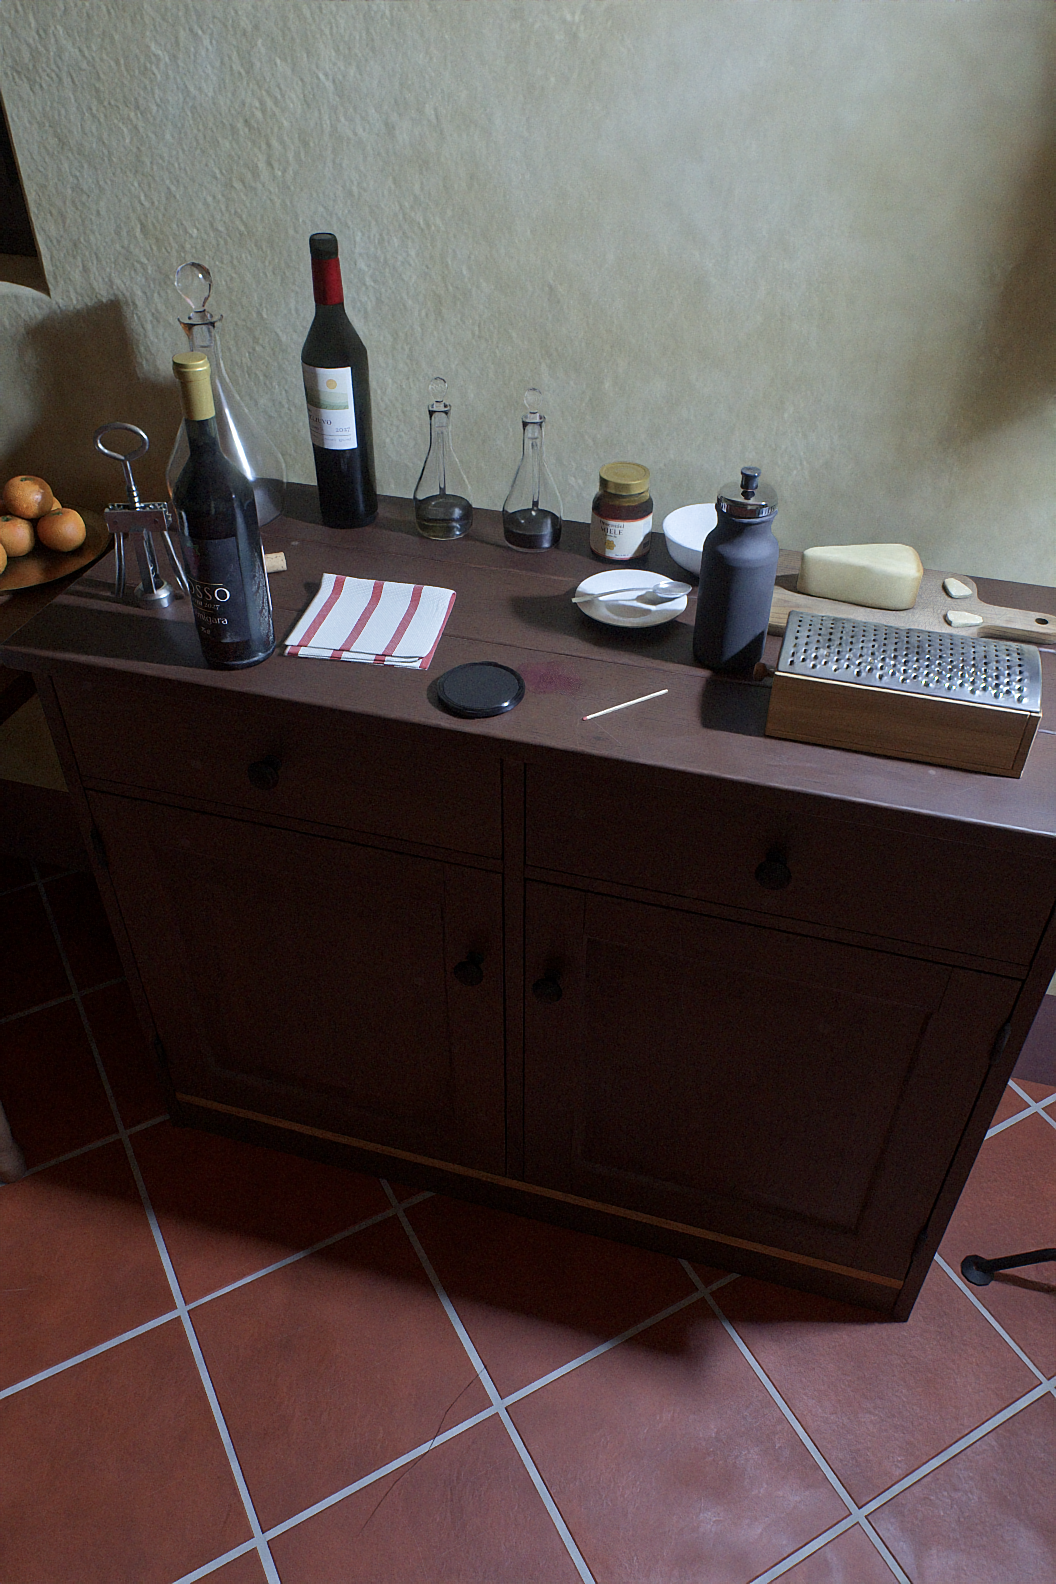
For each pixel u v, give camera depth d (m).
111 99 1.321
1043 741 1.113
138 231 1.407
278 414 1.504
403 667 1.201
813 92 1.132
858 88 1.120
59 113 1.347
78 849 2.169
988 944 1.129
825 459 1.345
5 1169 1.674
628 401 1.367
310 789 1.256
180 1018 1.595
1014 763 1.062
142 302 1.462
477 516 1.461
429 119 1.242
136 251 1.423
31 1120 1.786
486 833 1.224
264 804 1.291
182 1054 1.649
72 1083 1.839
